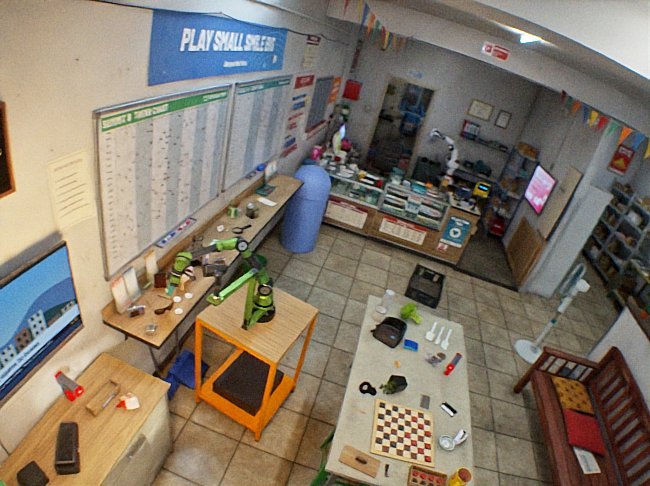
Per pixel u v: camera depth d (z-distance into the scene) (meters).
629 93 3.013
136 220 1.769
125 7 1.162
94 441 1.387
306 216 4.247
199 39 1.727
